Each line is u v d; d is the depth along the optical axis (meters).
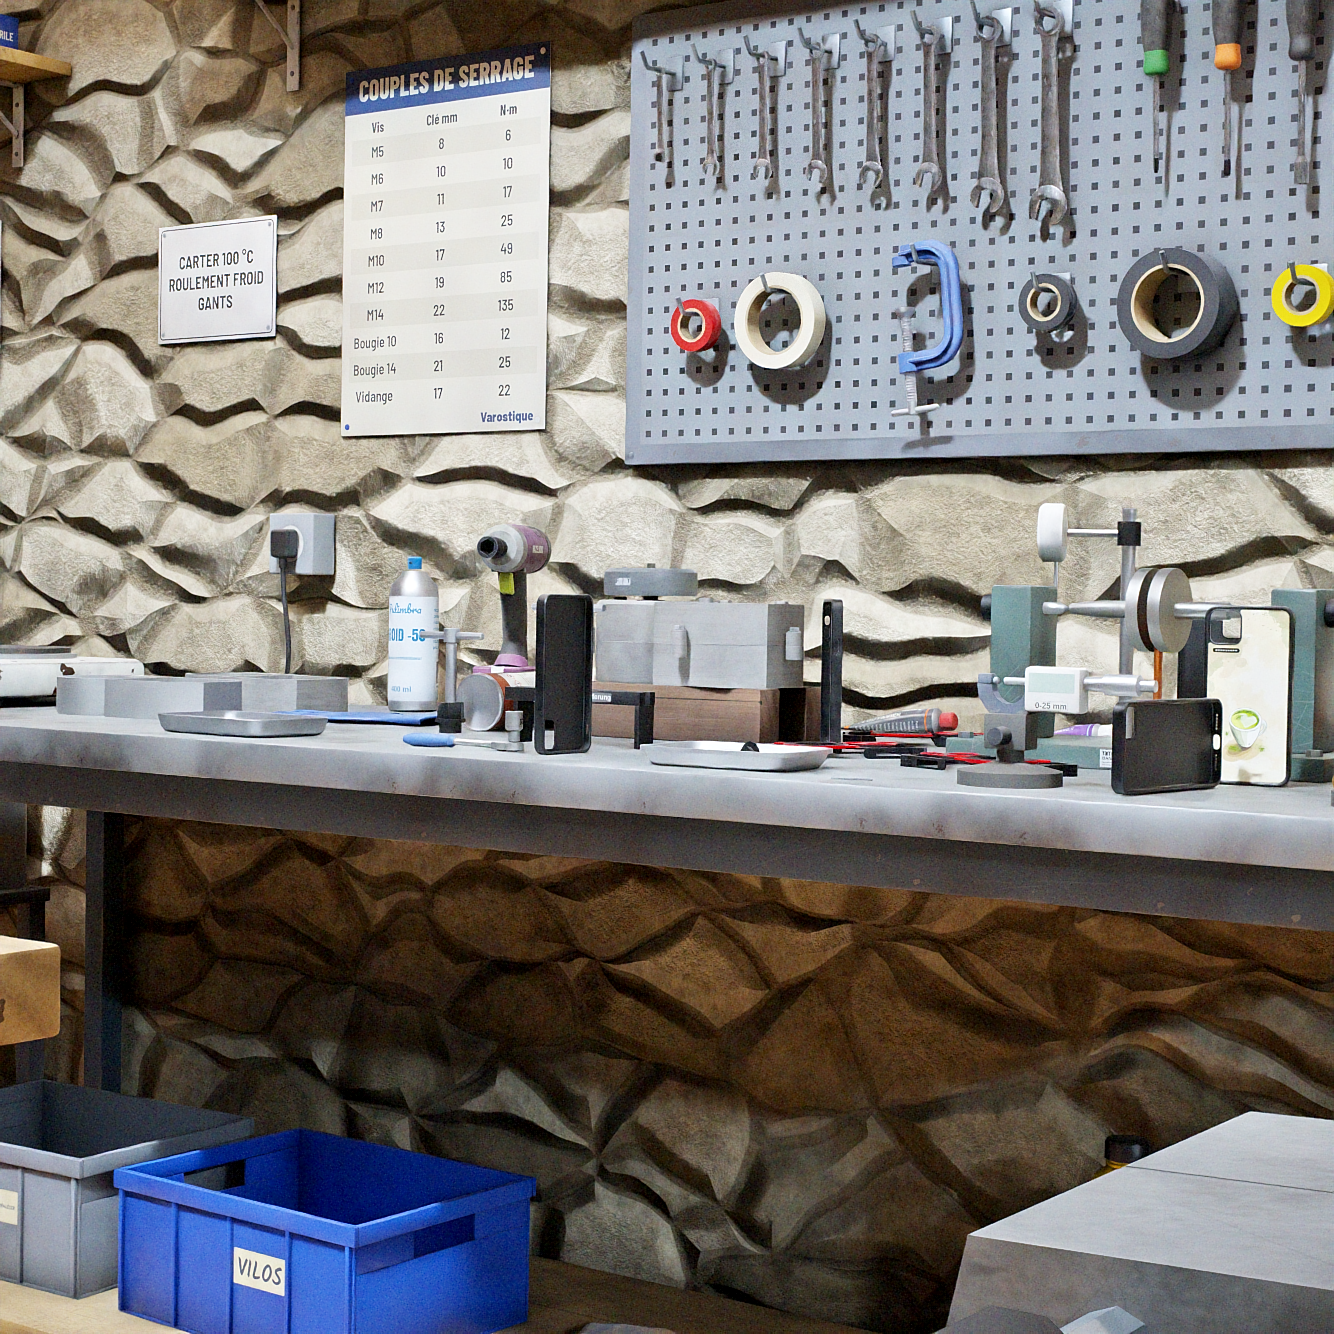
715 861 2.103
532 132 3.062
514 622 2.909
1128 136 2.562
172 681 2.921
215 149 3.409
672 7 2.937
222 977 3.421
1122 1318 0.275
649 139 2.935
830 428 2.787
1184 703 1.976
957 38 2.682
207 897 3.438
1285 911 1.797
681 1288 2.953
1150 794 1.925
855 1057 2.801
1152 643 2.246
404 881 3.214
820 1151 2.831
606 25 2.997
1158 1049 2.577
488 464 3.119
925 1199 2.748
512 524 2.903
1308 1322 0.265
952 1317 0.291
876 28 2.744
